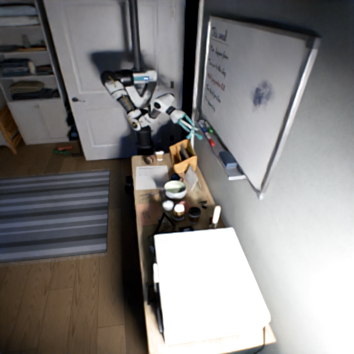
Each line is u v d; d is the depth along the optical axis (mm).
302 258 722
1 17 2453
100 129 2904
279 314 888
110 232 2249
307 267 701
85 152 3086
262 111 833
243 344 880
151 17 2186
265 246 952
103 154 3156
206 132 1332
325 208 607
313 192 646
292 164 725
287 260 805
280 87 712
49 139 3472
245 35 873
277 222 846
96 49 2295
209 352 856
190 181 1611
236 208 1214
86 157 3141
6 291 1743
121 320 1625
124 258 2031
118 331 1566
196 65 1561
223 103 1184
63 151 3365
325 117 571
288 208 771
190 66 7746
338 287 583
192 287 871
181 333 774
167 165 1824
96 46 2276
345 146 524
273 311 933
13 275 1852
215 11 1156
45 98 3109
